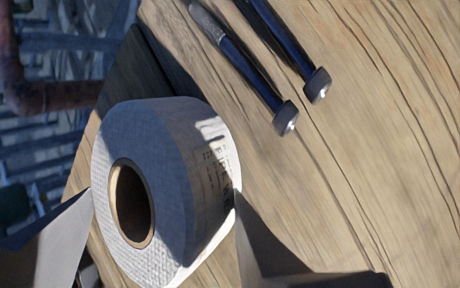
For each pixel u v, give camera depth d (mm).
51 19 1784
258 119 128
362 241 109
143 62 162
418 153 92
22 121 2399
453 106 82
